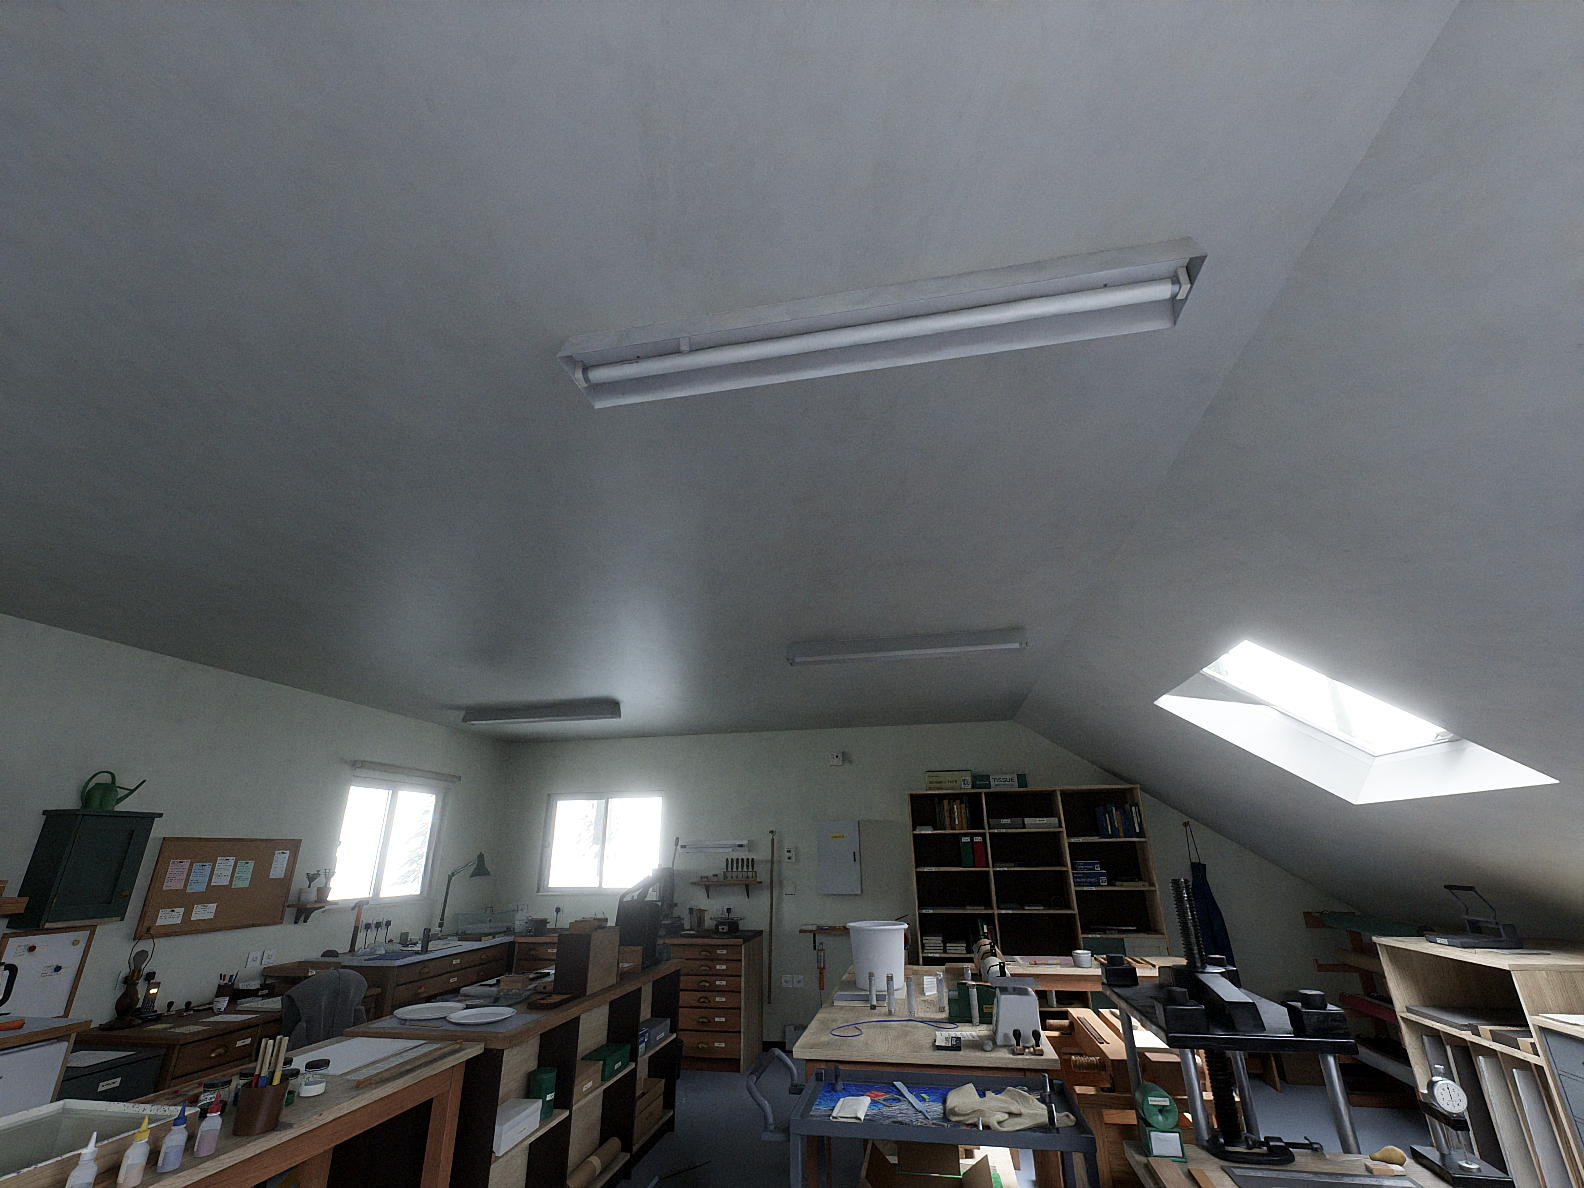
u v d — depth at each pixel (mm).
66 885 3066
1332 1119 3933
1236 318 1447
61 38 928
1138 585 2709
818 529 2370
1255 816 4429
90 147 1070
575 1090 2942
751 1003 5213
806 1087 1983
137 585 2778
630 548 2499
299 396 1653
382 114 1028
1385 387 1426
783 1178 3307
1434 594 1855
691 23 920
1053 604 3128
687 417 1752
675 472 2004
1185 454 1928
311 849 4507
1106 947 4920
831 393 1667
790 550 2533
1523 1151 2749
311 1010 3535
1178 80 996
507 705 5087
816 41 942
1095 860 5415
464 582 2790
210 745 3923
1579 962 2657
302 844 4445
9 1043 2462
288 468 1958
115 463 1922
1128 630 3111
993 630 3473
